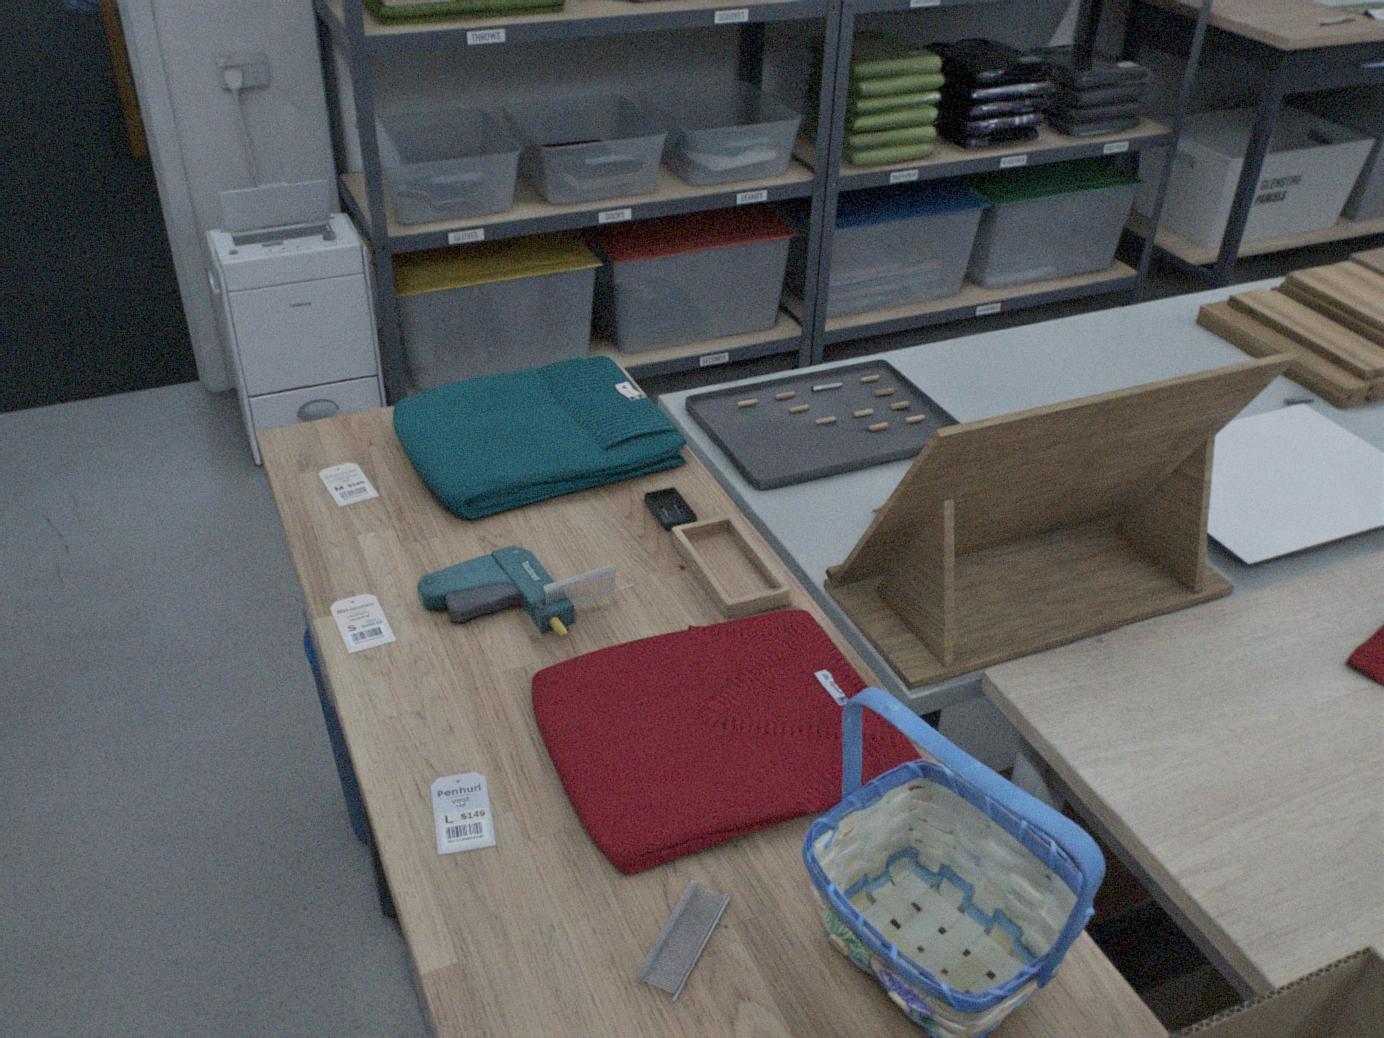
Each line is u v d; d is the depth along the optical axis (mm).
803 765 1127
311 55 3151
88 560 2868
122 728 2434
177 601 2755
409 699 1216
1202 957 2060
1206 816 1116
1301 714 1226
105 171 4915
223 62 3071
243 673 2570
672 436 1553
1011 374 1915
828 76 3196
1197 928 1110
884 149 3437
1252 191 3724
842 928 909
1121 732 1200
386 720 1192
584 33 2892
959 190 3777
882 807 992
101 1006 1942
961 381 1893
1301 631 1331
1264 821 1112
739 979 970
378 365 3159
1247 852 1083
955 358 1953
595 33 2902
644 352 3504
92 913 2082
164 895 2116
